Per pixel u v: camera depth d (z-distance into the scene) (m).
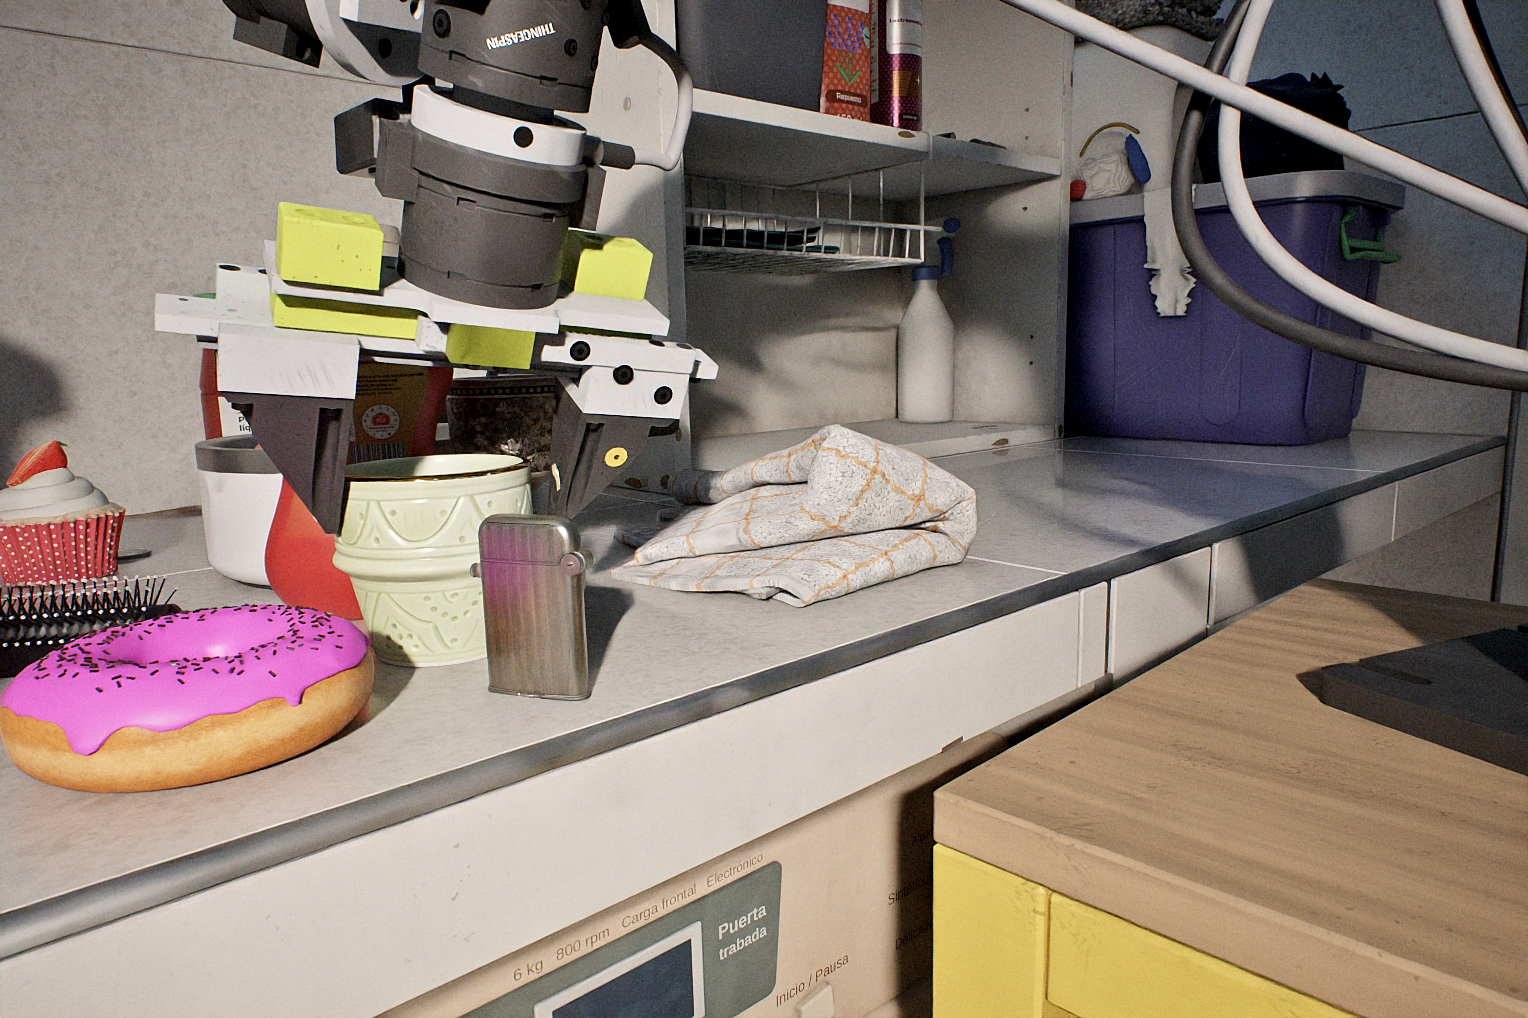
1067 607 0.505
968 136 1.238
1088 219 1.164
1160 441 1.153
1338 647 0.375
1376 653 0.367
